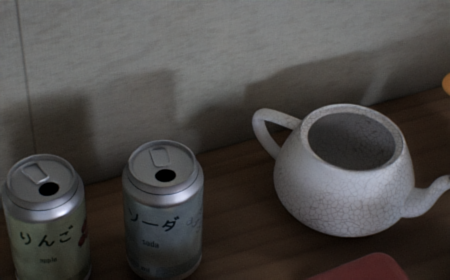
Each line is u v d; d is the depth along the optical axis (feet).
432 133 3.328
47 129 2.899
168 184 2.563
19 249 2.611
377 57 3.294
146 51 2.867
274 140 3.279
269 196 3.087
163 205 2.561
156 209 2.571
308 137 3.127
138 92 2.955
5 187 2.558
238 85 3.109
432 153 3.254
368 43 3.232
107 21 2.740
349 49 3.213
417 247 2.945
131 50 2.841
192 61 2.965
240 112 3.190
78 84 2.840
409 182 2.895
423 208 2.852
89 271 2.772
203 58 2.976
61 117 2.892
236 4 2.894
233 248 2.924
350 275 2.580
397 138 2.920
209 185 3.115
